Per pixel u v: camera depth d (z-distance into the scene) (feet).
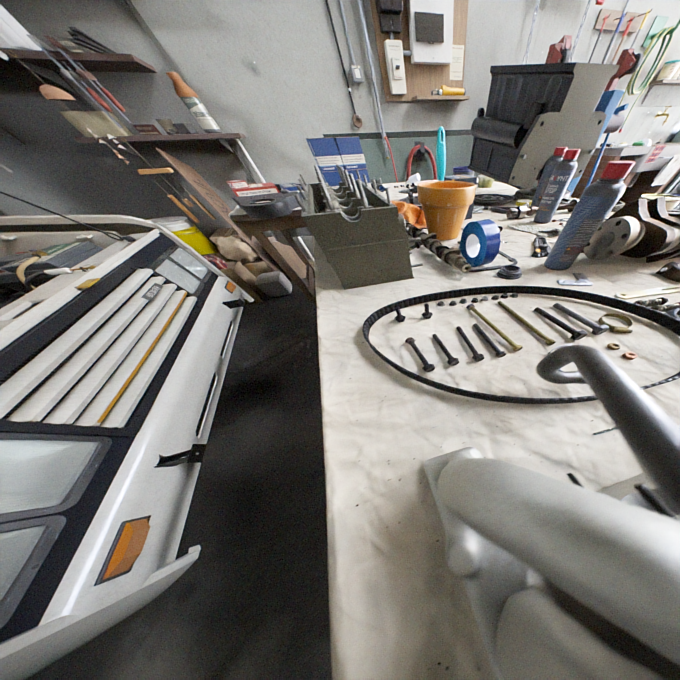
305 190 1.263
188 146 4.418
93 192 4.531
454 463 0.442
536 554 0.233
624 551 0.202
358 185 0.851
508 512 0.265
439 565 0.429
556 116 1.825
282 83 4.134
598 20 4.732
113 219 2.289
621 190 0.921
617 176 0.886
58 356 1.229
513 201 2.726
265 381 3.628
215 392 2.253
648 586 0.182
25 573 0.892
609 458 0.561
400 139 5.413
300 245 6.850
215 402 2.216
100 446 1.260
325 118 4.700
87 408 1.299
